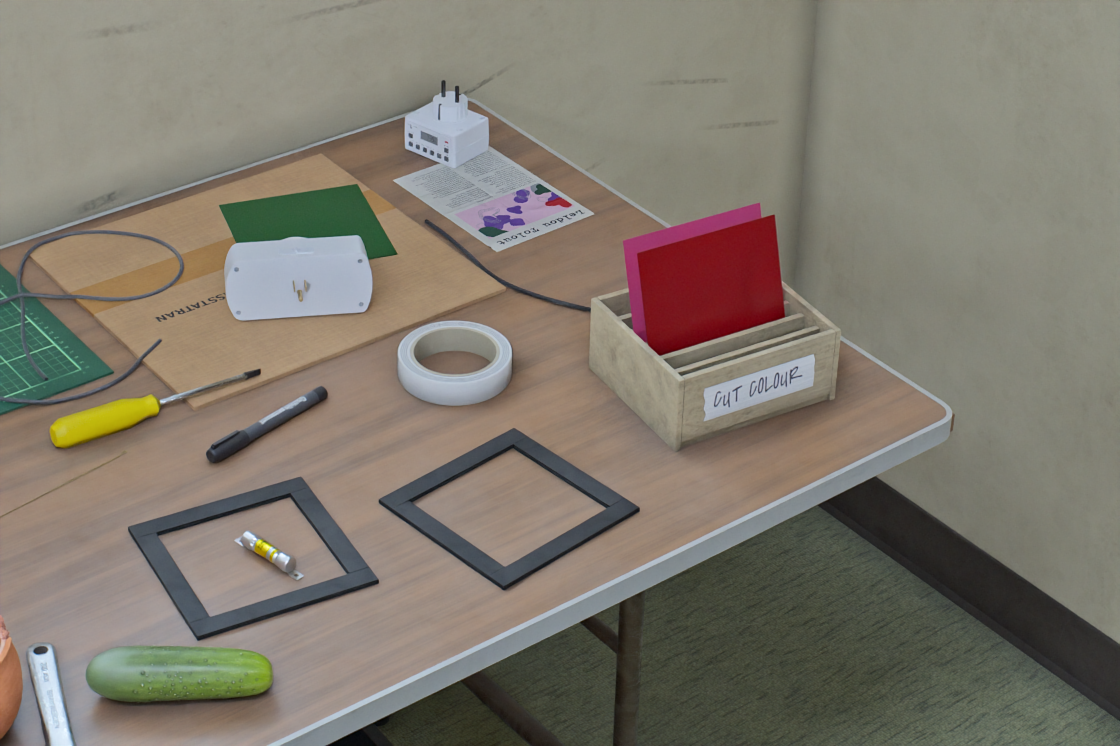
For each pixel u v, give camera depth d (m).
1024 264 2.865
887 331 3.099
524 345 2.252
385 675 1.841
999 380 2.956
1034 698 2.974
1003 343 2.932
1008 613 3.059
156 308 2.274
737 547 3.219
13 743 1.754
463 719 2.902
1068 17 2.699
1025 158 2.815
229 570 1.944
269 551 1.948
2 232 2.373
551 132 2.815
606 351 2.185
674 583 3.147
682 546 1.996
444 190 2.501
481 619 1.904
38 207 2.389
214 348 2.218
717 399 2.112
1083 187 2.753
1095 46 2.679
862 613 3.108
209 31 2.440
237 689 1.792
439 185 2.509
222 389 2.161
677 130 2.955
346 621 1.894
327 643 1.870
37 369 2.172
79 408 2.132
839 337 2.161
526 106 2.772
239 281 2.239
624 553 1.985
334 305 2.268
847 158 3.067
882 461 2.128
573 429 2.137
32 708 1.789
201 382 2.169
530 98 2.771
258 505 2.019
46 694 1.789
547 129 2.809
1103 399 2.822
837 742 2.892
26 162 2.359
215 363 2.197
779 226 3.156
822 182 3.119
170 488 2.036
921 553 3.164
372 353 2.230
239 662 1.795
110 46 2.369
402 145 2.582
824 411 2.177
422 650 1.868
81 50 2.349
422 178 2.521
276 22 2.491
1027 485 2.968
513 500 2.042
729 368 2.103
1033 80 2.769
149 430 2.108
